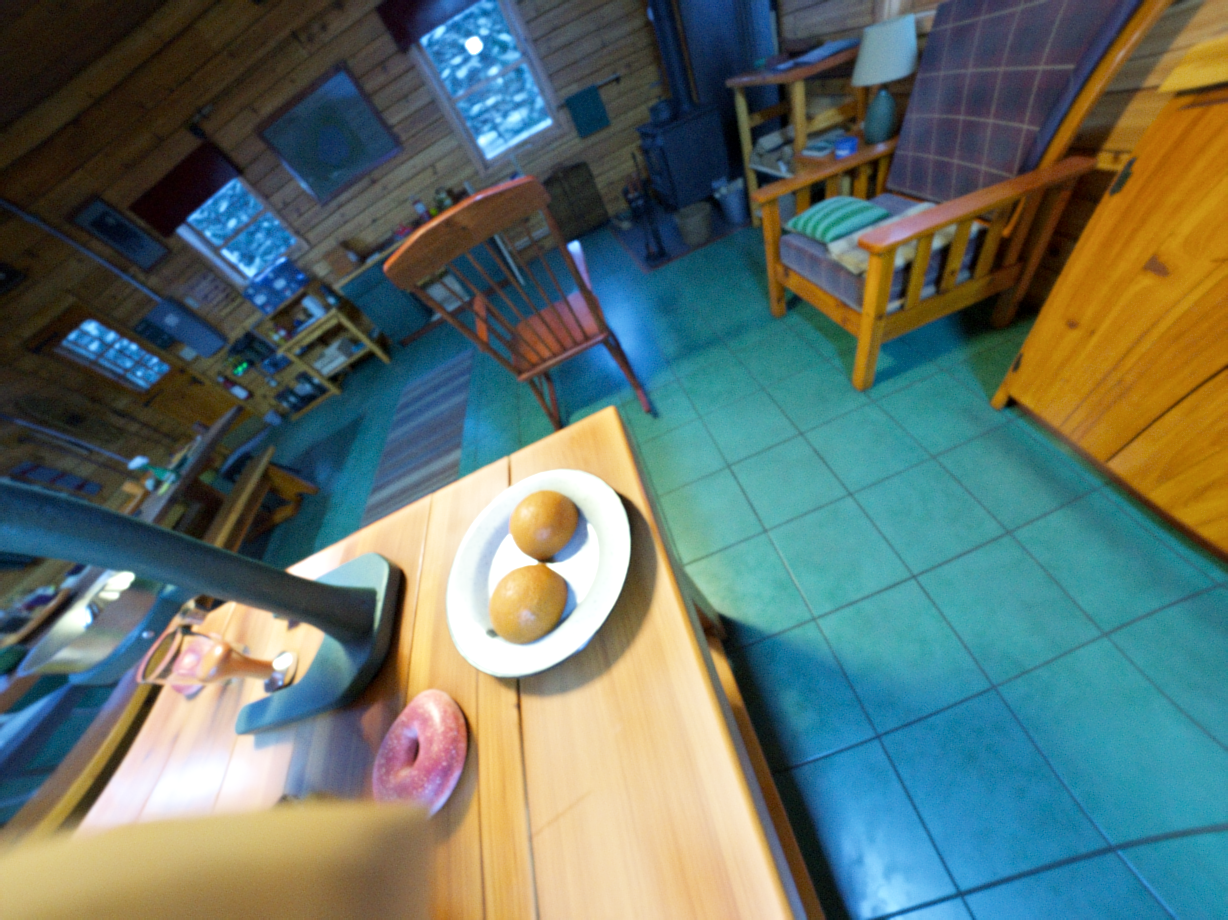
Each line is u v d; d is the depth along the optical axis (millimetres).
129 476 3446
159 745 395
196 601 1691
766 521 1208
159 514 1638
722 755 208
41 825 1030
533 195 890
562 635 273
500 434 2078
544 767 238
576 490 354
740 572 1143
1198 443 619
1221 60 445
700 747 214
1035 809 617
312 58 2213
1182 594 696
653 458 1548
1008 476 994
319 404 3894
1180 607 687
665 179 2586
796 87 1405
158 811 333
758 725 894
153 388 3531
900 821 689
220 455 4397
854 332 1236
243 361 3617
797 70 1348
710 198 3065
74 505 183
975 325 1333
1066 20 712
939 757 725
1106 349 713
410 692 310
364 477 2428
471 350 2960
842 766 784
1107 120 833
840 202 1252
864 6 1254
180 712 417
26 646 1283
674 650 254
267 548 2433
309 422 3672
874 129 1344
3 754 1397
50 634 232
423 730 259
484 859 215
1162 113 508
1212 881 514
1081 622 748
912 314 1134
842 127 1688
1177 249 542
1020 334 1237
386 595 364
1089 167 822
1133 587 739
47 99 2054
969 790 673
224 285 3081
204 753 357
